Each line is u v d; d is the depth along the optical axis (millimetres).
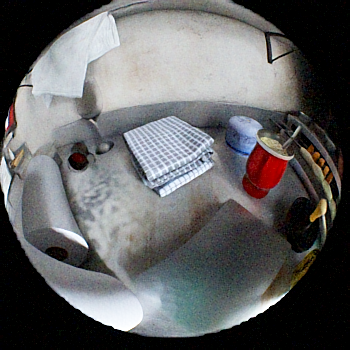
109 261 141
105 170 297
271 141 181
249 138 260
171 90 357
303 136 382
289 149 154
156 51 265
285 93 310
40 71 88
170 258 136
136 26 190
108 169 299
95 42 126
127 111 379
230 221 168
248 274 99
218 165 288
